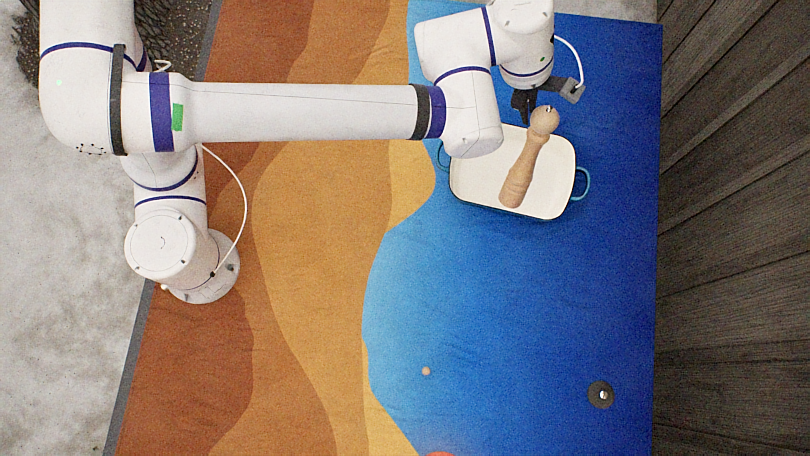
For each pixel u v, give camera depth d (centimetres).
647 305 155.3
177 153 125.6
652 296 155.8
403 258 158.6
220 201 162.8
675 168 231.7
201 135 85.0
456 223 161.0
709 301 191.6
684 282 209.8
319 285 156.9
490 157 165.1
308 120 88.4
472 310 155.1
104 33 80.7
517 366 151.5
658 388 222.0
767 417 153.5
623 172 164.4
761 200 168.9
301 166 165.2
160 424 148.3
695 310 200.4
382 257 158.7
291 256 158.9
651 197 162.6
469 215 161.5
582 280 157.0
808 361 140.5
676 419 204.3
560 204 158.4
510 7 97.8
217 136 85.9
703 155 208.9
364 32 175.6
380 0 178.3
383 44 174.6
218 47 174.6
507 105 169.6
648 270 157.6
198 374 151.3
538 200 161.9
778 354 151.1
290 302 155.8
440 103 95.0
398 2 178.1
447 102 95.4
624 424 147.9
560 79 110.6
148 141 81.7
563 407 149.0
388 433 147.6
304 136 90.3
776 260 157.0
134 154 117.5
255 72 172.5
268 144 166.9
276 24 176.4
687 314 205.9
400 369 151.4
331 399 149.6
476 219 161.2
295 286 156.8
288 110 87.1
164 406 149.4
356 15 177.1
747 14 190.3
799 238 148.5
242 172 164.8
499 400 149.4
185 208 135.4
